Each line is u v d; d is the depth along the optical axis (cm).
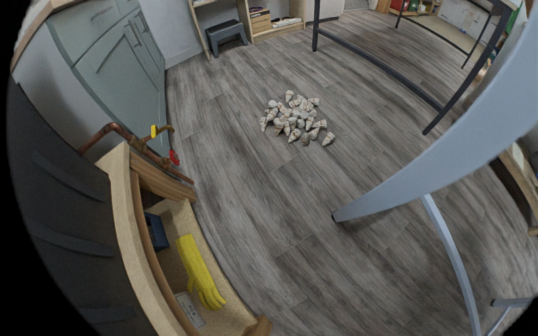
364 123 85.6
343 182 66.6
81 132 22.1
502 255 26.8
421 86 107.6
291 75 109.6
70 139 18.9
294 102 88.3
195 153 73.4
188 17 106.1
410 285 36.4
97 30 23.2
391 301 33.5
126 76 43.5
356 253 48.5
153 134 34.6
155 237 36.2
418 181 14.9
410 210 56.9
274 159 73.1
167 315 9.1
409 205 58.3
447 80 116.4
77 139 21.3
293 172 69.5
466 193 57.1
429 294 31.1
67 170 9.6
